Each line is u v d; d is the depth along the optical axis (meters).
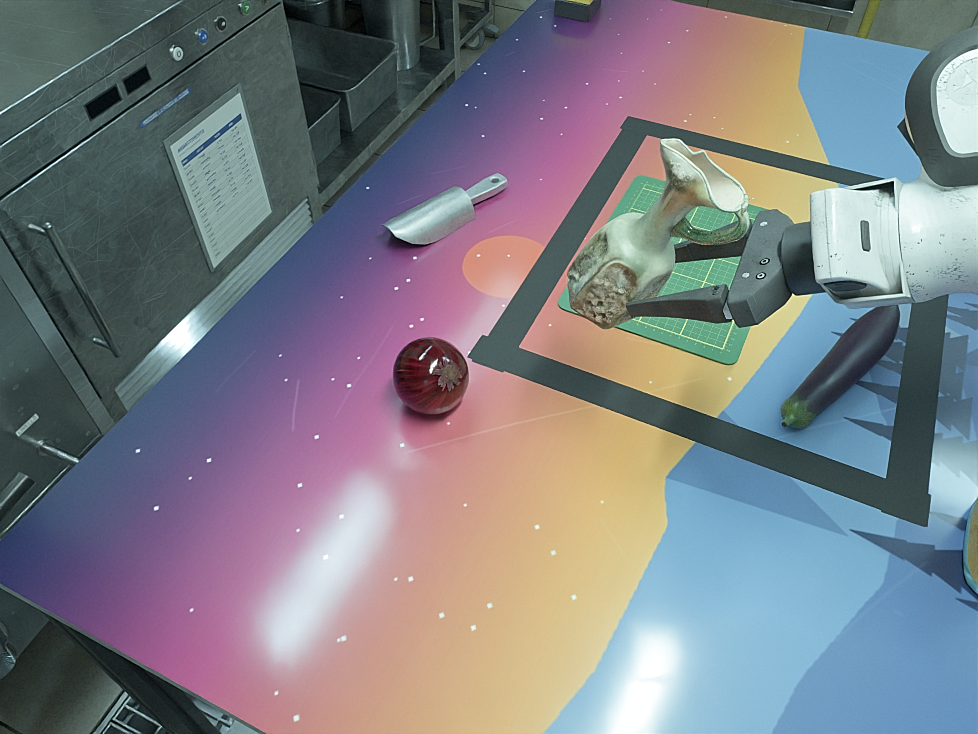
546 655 0.655
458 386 0.786
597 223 1.037
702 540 0.726
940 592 0.692
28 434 1.206
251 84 1.575
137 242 1.425
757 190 1.084
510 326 0.910
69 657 1.490
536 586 0.696
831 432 0.808
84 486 0.766
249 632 0.669
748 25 1.413
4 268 1.077
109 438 0.805
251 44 1.538
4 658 1.072
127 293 1.442
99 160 1.289
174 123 1.416
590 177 1.105
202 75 1.443
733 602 0.686
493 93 1.257
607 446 0.797
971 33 0.515
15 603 1.293
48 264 1.261
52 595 0.691
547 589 0.694
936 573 0.704
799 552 0.718
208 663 0.651
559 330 0.906
